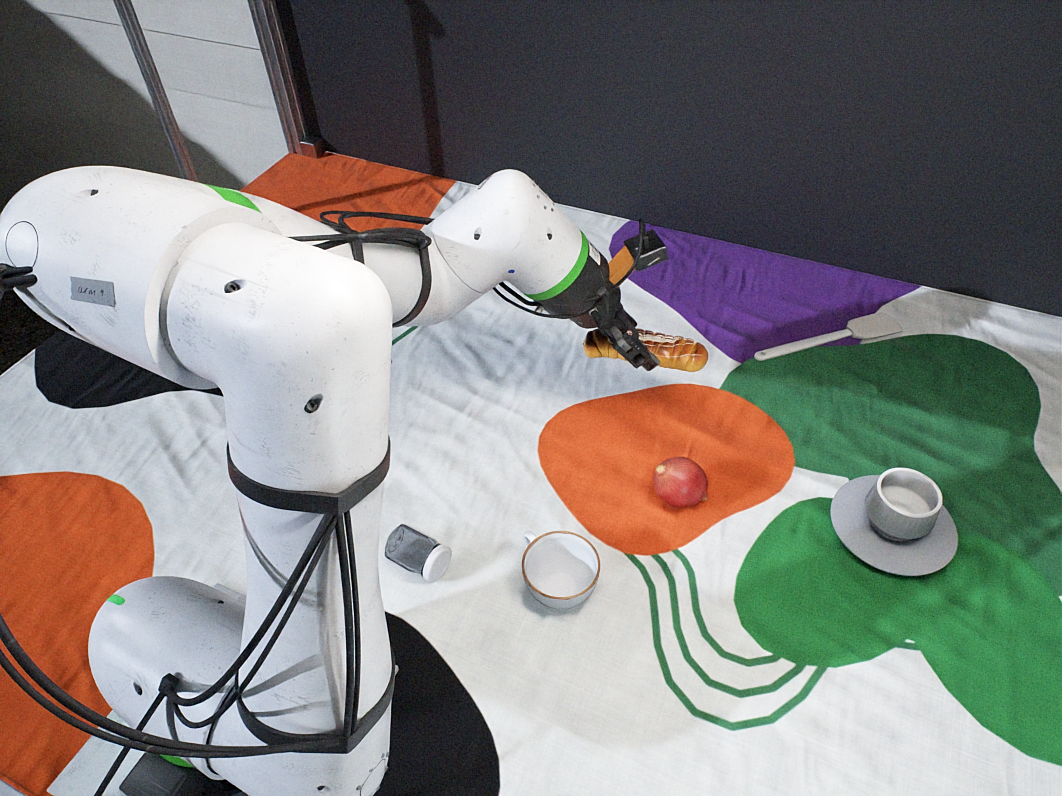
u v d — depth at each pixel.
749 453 1.159
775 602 0.990
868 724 0.881
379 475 0.520
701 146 1.419
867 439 1.171
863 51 1.201
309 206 1.665
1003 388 1.235
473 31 1.460
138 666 0.690
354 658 0.584
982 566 1.016
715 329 1.353
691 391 1.251
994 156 1.221
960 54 1.149
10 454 1.203
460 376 1.291
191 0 1.837
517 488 1.127
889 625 0.963
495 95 1.532
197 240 0.472
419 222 0.935
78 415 1.256
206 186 0.598
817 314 1.372
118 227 0.474
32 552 1.077
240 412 0.469
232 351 0.449
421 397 1.261
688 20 1.281
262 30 1.626
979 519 1.066
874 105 1.246
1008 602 0.980
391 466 1.163
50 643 0.981
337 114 1.737
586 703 0.908
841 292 1.412
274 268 0.450
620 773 0.853
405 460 1.170
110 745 0.882
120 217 0.478
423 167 1.734
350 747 0.603
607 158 1.519
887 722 0.882
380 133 1.721
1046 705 0.890
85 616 1.006
